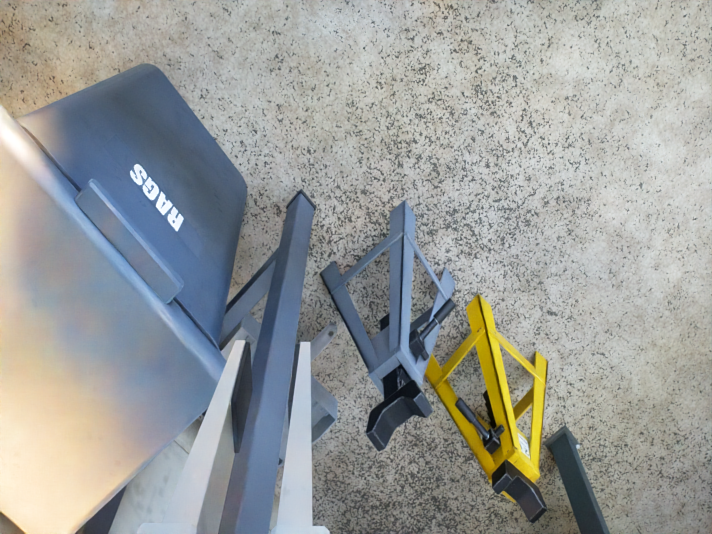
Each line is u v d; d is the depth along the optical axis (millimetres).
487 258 1083
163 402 633
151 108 842
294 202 1015
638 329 1140
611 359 1164
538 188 1036
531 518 913
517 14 932
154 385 625
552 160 1018
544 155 1014
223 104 980
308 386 221
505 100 980
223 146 1005
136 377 621
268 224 1057
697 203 1048
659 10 931
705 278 1101
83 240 565
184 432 1157
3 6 923
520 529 1323
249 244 1070
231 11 928
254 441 558
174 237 703
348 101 979
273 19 932
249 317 1112
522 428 1223
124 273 579
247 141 1002
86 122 670
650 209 1051
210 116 987
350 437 1228
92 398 630
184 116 933
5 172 540
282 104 980
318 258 1081
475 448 983
